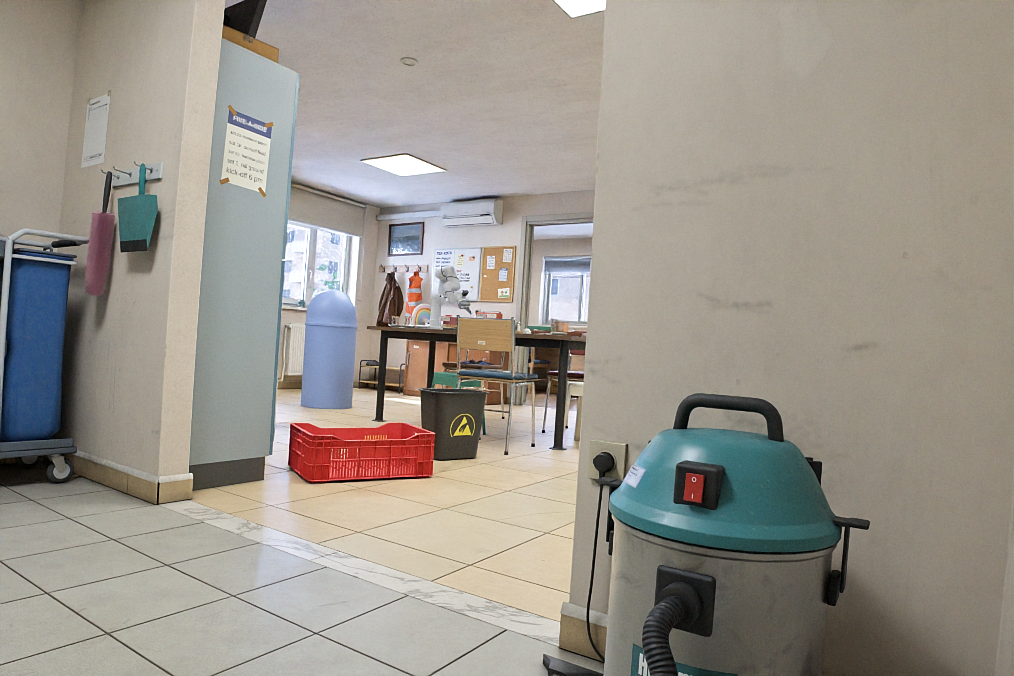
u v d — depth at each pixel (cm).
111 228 249.3
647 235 133.0
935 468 103.9
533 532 227.5
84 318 264.2
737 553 82.1
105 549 177.7
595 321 138.5
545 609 159.8
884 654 106.3
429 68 406.7
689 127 129.1
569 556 203.1
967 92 103.3
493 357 709.3
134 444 237.8
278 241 280.3
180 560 174.7
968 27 103.4
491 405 706.8
